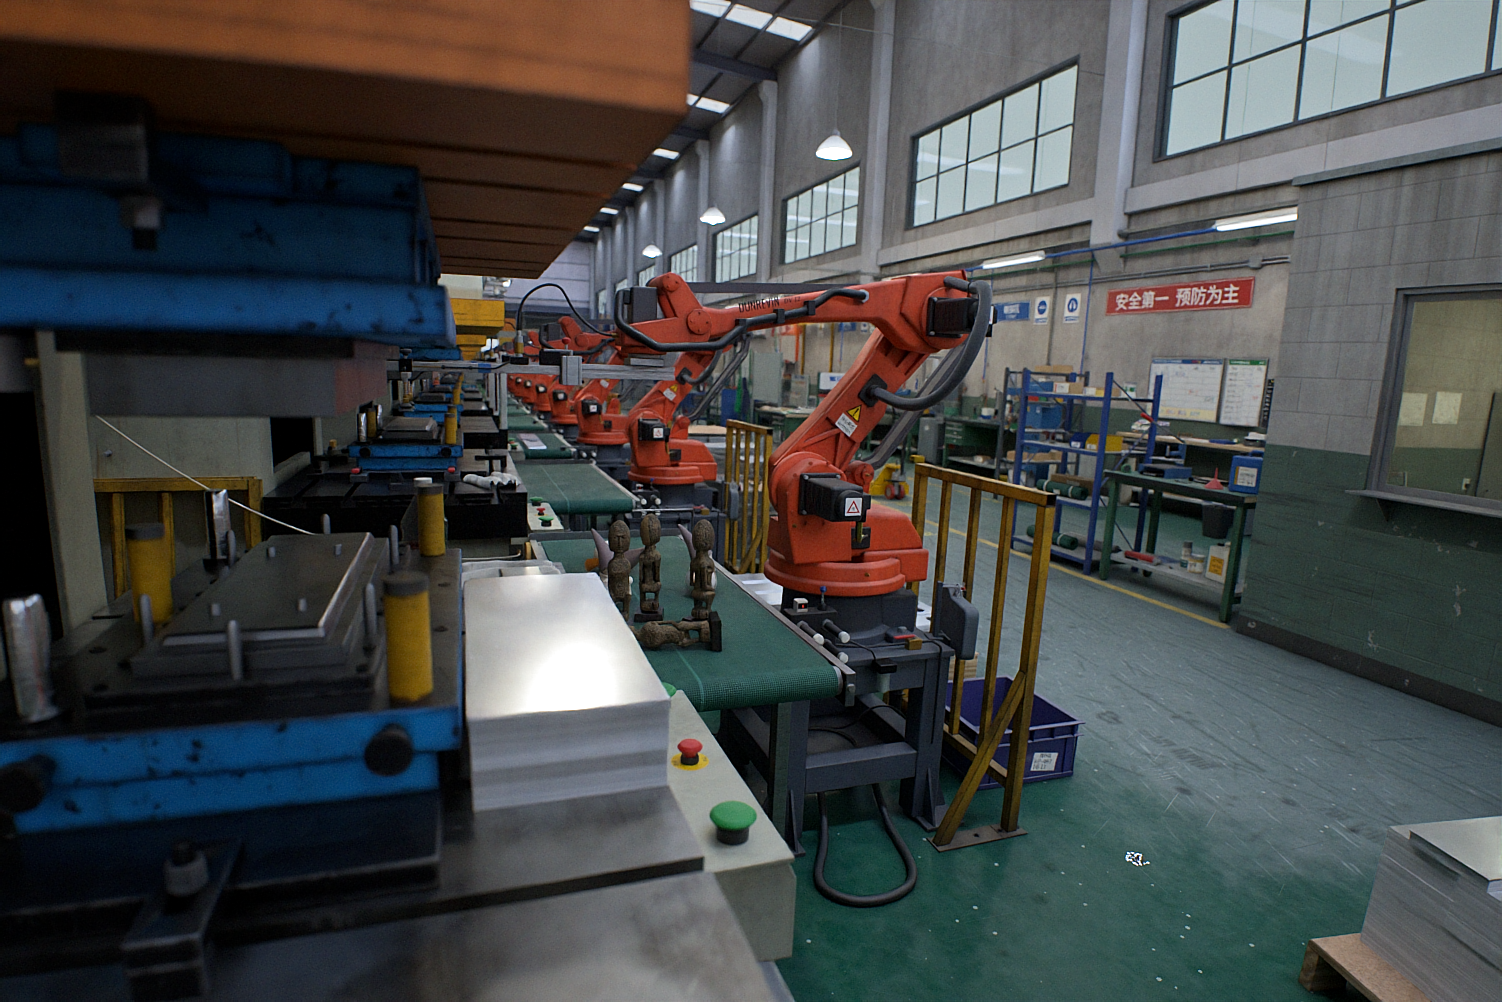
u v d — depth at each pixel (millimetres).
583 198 749
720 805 1036
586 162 622
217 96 464
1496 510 3550
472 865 692
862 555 2597
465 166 634
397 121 514
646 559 2113
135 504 2416
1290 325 4478
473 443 4890
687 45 479
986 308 2202
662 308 2322
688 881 684
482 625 1017
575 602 1132
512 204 787
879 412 2639
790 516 2448
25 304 561
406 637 721
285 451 3421
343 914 620
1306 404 4407
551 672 872
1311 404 4379
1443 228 3693
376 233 648
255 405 688
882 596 2675
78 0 375
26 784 583
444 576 1160
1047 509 2412
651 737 823
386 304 646
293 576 936
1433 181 3721
